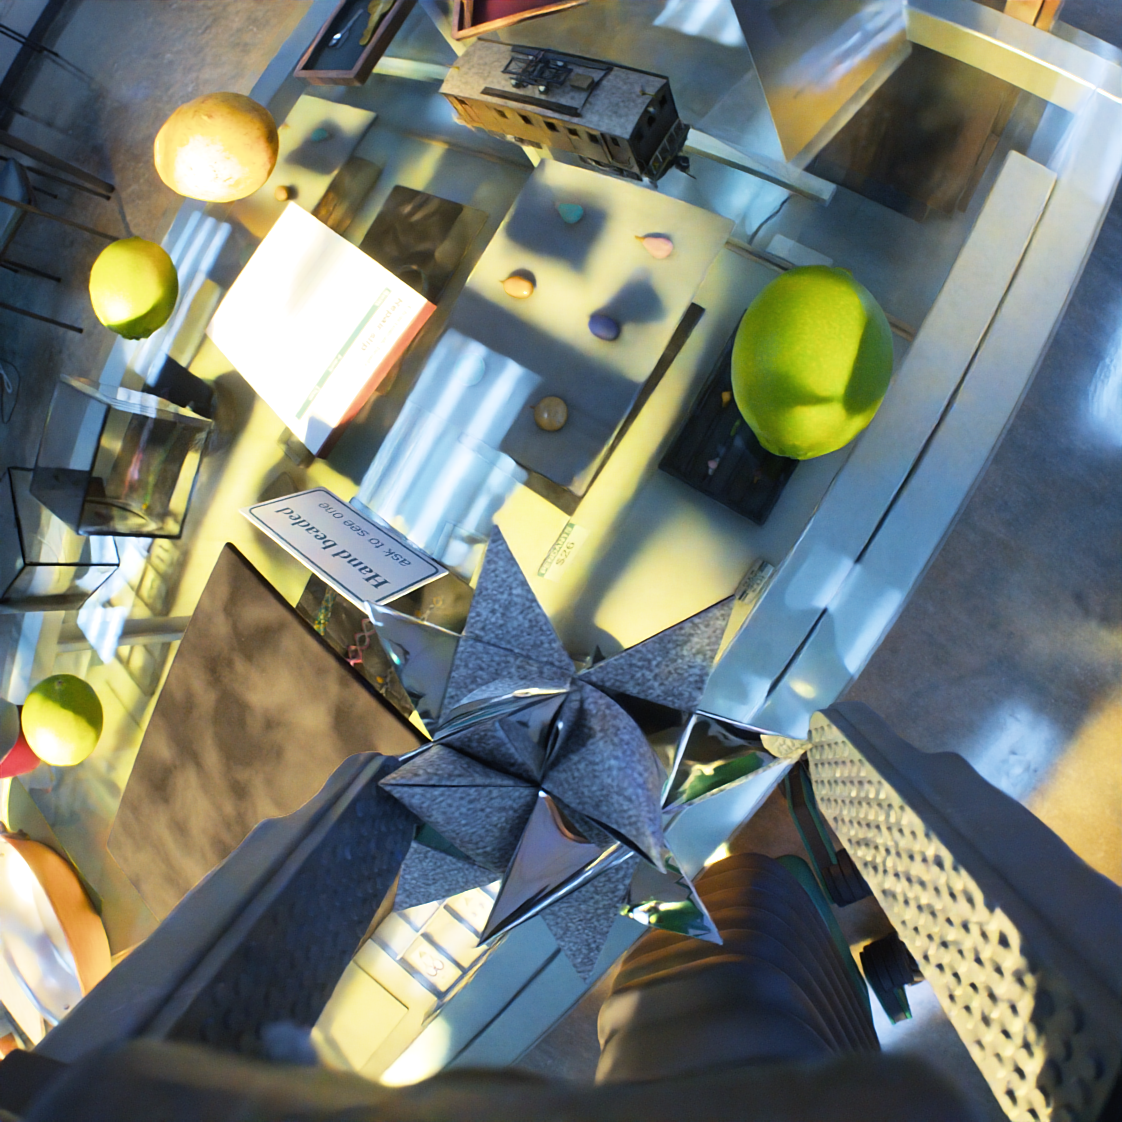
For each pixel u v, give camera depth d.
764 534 0.665
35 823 0.451
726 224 0.455
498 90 0.231
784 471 0.650
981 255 0.217
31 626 0.458
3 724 0.169
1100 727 0.895
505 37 1.341
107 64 2.130
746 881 0.725
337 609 0.580
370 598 0.253
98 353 1.907
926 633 1.027
